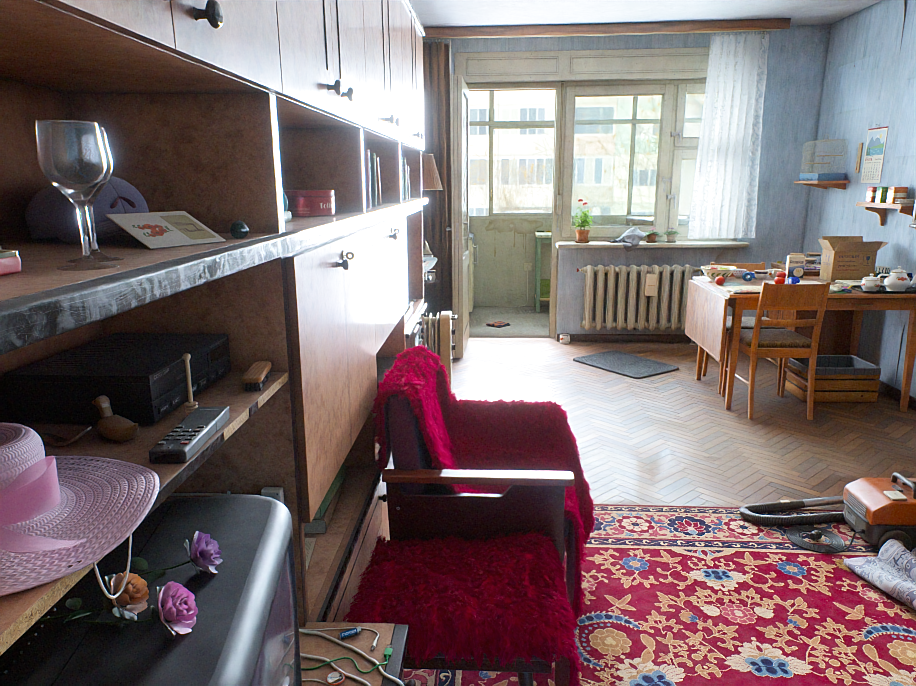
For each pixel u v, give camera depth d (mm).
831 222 5507
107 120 1331
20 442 785
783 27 5341
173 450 967
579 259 6121
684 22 5365
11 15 710
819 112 5740
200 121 1323
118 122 1331
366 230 2177
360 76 2072
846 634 2253
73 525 790
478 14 5065
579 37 5695
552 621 1708
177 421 1143
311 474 1540
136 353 1247
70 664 796
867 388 4526
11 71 1075
